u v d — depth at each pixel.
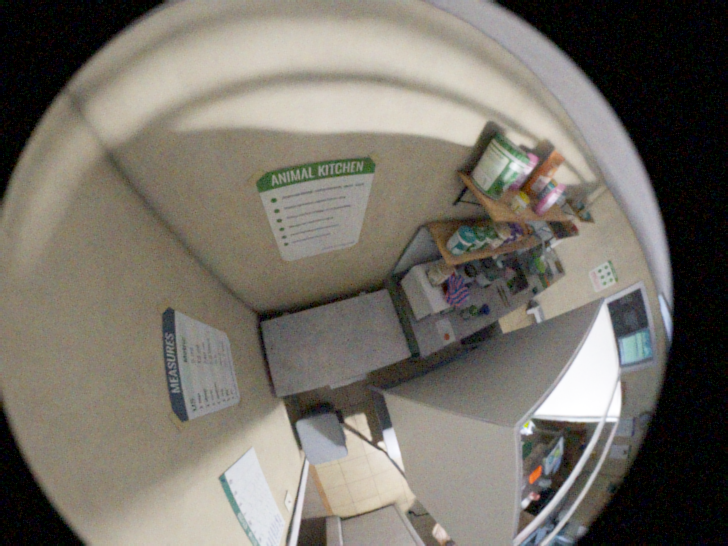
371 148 0.441
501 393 0.439
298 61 0.187
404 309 1.316
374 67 0.215
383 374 2.017
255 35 0.111
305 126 0.343
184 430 0.328
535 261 1.364
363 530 1.143
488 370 0.717
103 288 0.207
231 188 0.445
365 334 1.299
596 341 0.467
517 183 0.524
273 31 0.112
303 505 1.471
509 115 0.278
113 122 0.120
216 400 0.527
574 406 0.577
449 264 0.800
